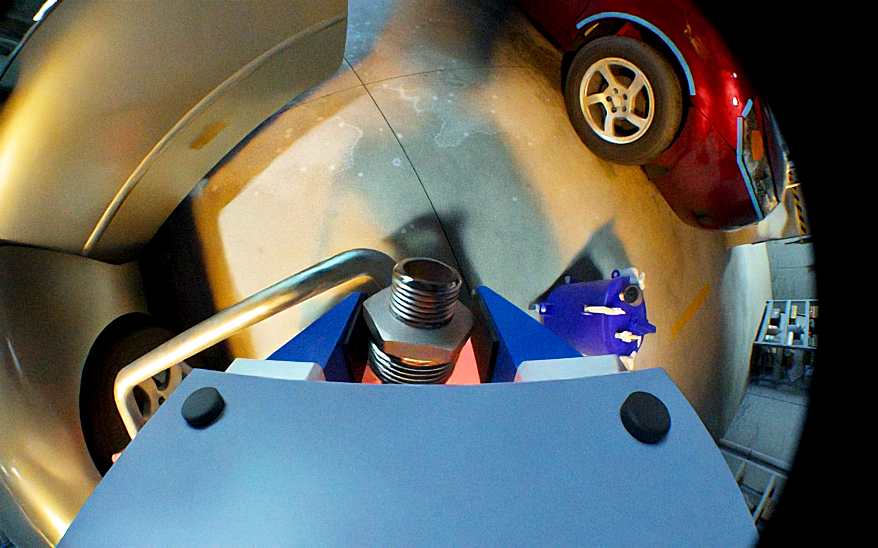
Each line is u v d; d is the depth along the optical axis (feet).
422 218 3.190
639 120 1.701
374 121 3.184
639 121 1.711
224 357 3.319
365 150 3.199
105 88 0.755
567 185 3.079
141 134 1.245
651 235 2.992
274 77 1.734
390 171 3.193
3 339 0.674
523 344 0.170
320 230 3.241
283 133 3.236
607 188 3.033
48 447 0.784
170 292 3.339
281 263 3.266
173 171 1.833
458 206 3.168
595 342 2.053
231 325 0.580
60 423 0.931
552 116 3.049
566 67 2.970
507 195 3.134
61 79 0.474
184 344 0.583
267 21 1.119
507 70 3.057
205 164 2.154
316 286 0.573
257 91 1.764
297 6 1.113
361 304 0.291
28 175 0.671
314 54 1.745
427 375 0.240
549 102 3.040
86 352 1.333
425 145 3.165
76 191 1.090
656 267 3.000
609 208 3.043
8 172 0.524
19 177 0.616
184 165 1.894
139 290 2.354
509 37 3.015
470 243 3.172
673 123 1.179
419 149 3.170
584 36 1.683
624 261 3.049
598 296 2.014
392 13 3.107
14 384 0.692
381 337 0.227
